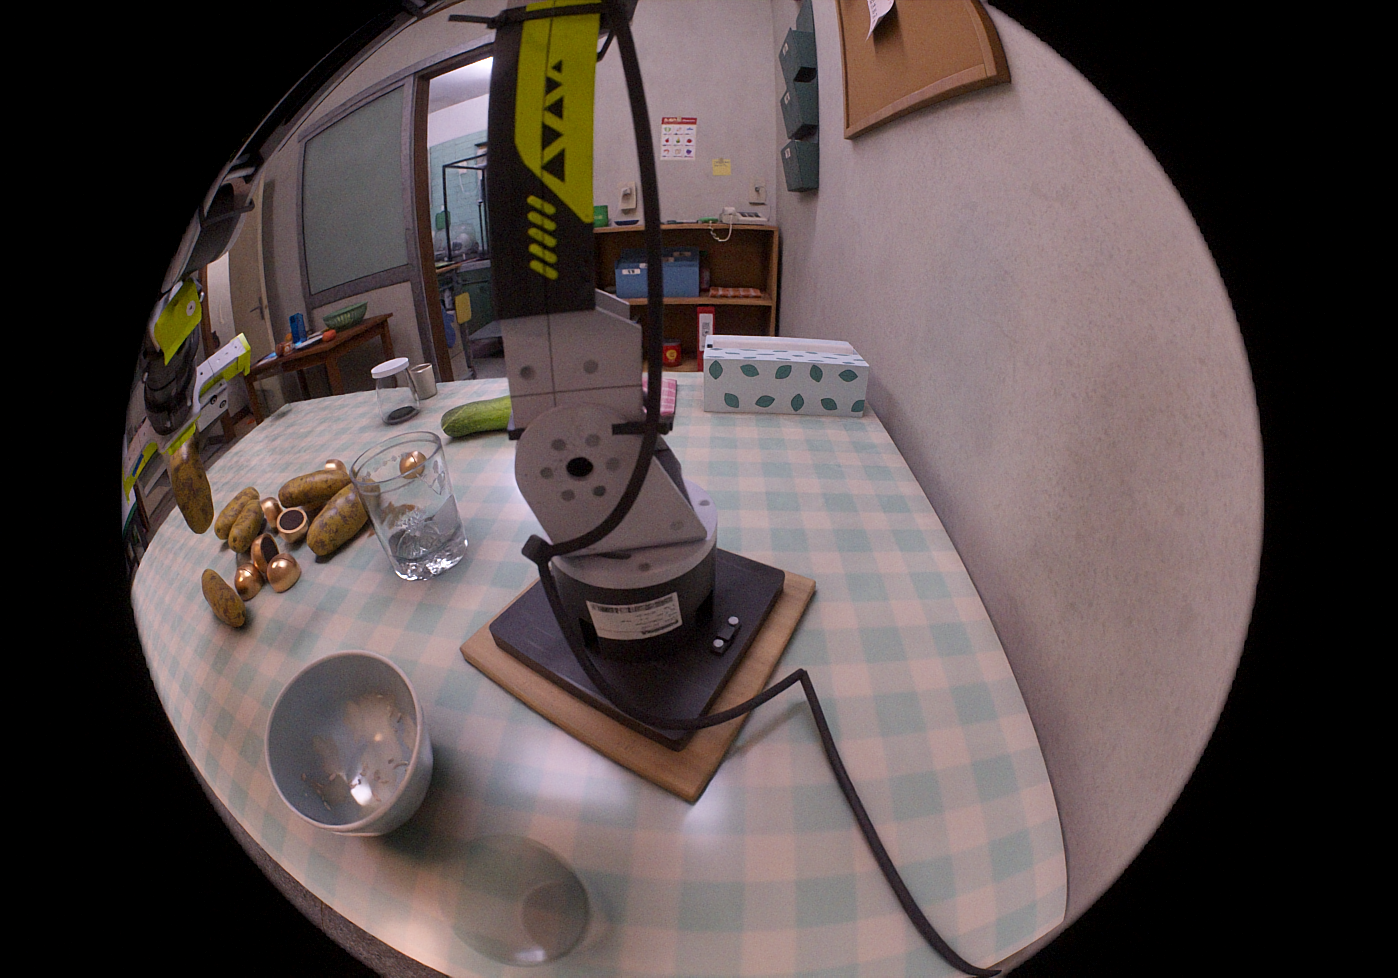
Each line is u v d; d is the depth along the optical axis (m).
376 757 0.195
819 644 0.289
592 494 0.200
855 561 0.355
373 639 0.280
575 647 0.196
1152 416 0.151
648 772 0.209
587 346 0.170
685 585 0.231
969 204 0.318
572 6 0.085
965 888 0.138
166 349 0.096
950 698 0.243
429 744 0.182
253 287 1.629
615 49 1.299
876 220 0.580
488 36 1.141
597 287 1.877
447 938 0.117
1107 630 0.183
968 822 0.172
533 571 0.350
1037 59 0.117
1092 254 0.177
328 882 0.116
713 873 0.169
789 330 1.511
